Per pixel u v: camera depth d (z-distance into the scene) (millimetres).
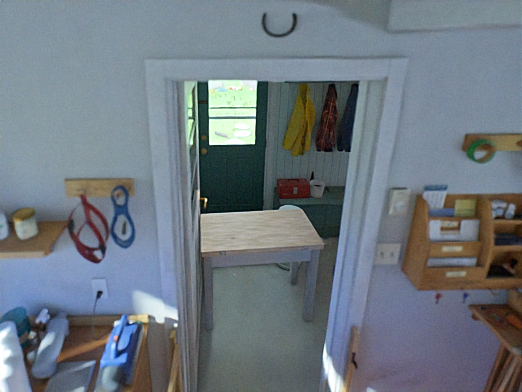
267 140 3267
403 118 1125
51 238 1112
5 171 1157
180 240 1352
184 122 1287
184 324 1497
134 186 1186
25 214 1097
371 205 1214
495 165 1190
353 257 1313
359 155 1248
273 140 3255
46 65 1043
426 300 1385
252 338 2135
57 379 1129
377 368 1509
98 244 1182
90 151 1140
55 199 1196
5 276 1300
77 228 1237
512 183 1215
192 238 1645
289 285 2598
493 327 1282
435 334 1449
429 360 1499
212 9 1001
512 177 1207
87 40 1022
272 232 2168
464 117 1129
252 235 2135
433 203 1226
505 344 1221
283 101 3145
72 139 1124
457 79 1086
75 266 1292
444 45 1050
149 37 1023
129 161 1155
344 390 1478
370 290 1362
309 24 1021
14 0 981
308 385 1843
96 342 1292
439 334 1449
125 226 1142
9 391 983
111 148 1138
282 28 1023
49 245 1078
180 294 1366
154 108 1079
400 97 1085
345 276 1396
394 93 1080
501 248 1180
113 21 1006
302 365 1956
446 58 1063
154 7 995
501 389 1481
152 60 1030
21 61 1038
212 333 2173
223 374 1905
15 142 1123
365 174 1202
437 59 1063
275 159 3336
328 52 1049
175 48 1035
